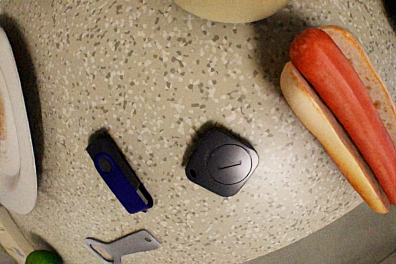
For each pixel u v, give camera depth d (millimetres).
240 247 122
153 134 102
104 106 100
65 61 93
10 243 160
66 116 104
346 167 69
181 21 82
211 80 90
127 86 95
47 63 95
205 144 92
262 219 112
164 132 101
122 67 92
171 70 90
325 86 55
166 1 80
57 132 109
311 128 67
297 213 109
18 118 90
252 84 89
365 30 69
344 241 1015
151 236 124
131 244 130
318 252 1059
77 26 86
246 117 94
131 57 90
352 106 53
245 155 91
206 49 86
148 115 99
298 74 60
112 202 120
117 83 95
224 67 88
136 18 83
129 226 126
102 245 137
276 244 119
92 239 137
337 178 98
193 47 86
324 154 95
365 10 64
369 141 57
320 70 51
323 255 1070
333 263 1104
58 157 115
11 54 75
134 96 96
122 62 91
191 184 108
